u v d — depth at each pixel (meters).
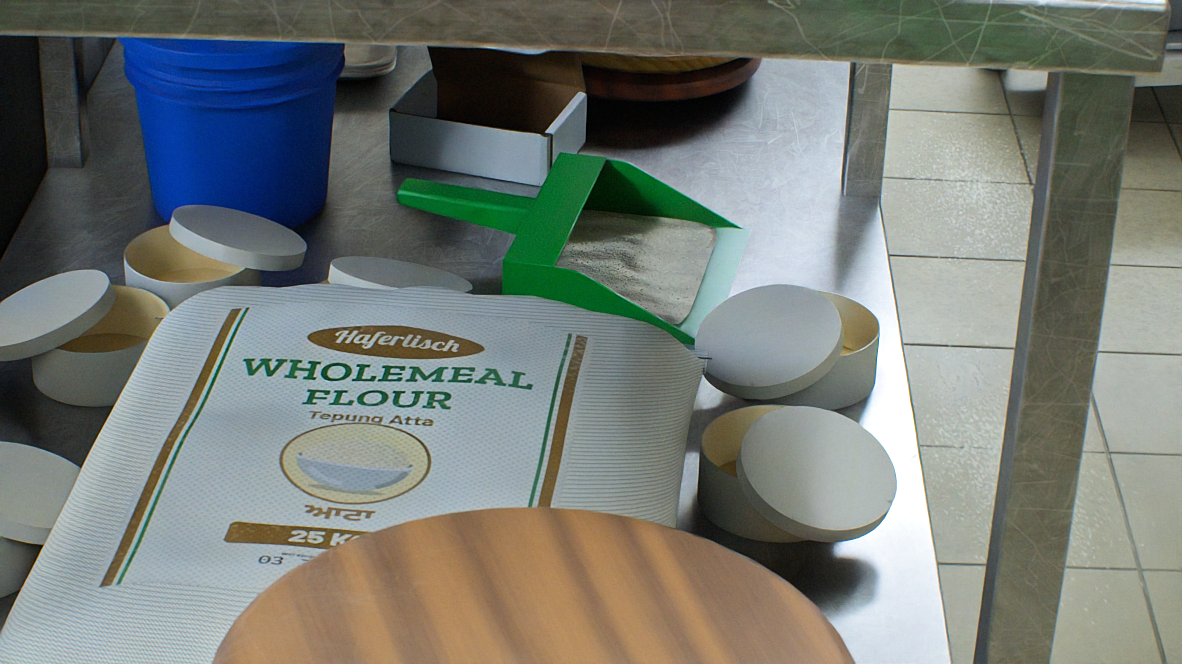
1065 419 1.283
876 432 2.021
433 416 1.694
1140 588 2.167
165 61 2.179
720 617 1.158
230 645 1.126
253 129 2.224
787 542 1.877
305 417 1.692
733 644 1.140
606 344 1.823
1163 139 3.016
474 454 1.657
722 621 1.156
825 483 1.854
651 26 1.170
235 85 2.192
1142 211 2.836
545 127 2.499
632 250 2.272
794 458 1.865
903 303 2.620
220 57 2.166
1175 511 2.278
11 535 1.756
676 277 2.230
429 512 1.591
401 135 2.424
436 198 2.236
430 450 1.657
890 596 1.818
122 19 1.174
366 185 2.395
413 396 1.716
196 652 1.467
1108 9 1.159
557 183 2.273
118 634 1.476
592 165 2.309
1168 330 2.586
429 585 1.174
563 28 1.171
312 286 1.873
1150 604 2.147
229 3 1.169
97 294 2.029
